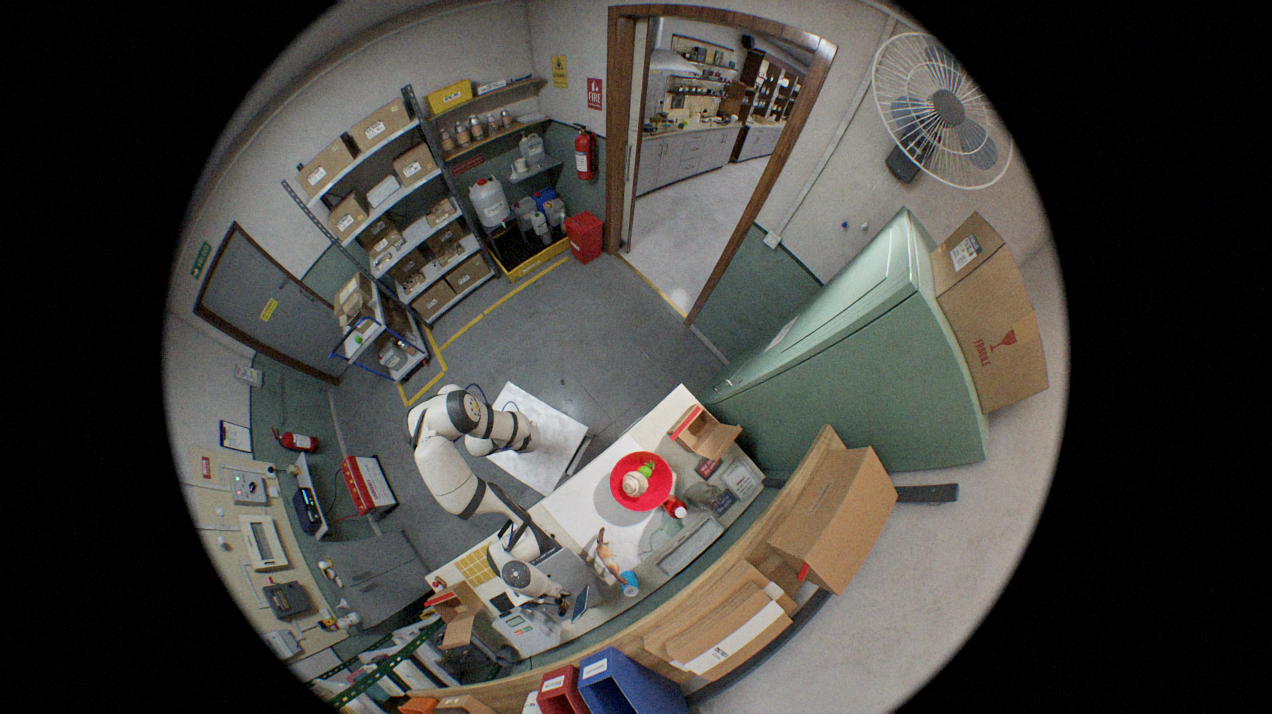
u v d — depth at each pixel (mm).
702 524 849
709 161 2854
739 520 849
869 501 272
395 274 1584
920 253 236
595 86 966
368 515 1346
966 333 142
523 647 508
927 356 212
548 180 2212
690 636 249
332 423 1567
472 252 1835
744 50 1443
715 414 1120
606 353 2060
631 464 903
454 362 1989
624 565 786
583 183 1878
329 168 507
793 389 591
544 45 803
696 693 180
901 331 250
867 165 408
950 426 181
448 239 1776
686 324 2156
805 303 933
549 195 2172
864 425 412
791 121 515
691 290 2307
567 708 152
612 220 1997
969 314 127
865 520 259
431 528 1462
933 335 190
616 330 2134
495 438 715
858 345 350
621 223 2140
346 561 632
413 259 1639
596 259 2401
